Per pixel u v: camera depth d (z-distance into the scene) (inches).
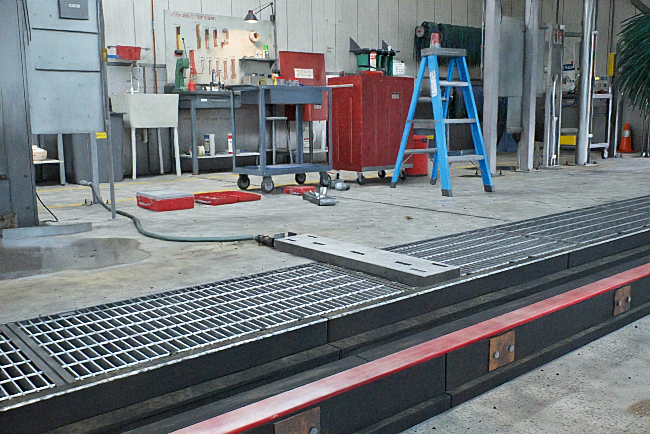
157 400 53.38
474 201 180.15
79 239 130.18
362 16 349.76
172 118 258.95
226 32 295.01
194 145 266.69
